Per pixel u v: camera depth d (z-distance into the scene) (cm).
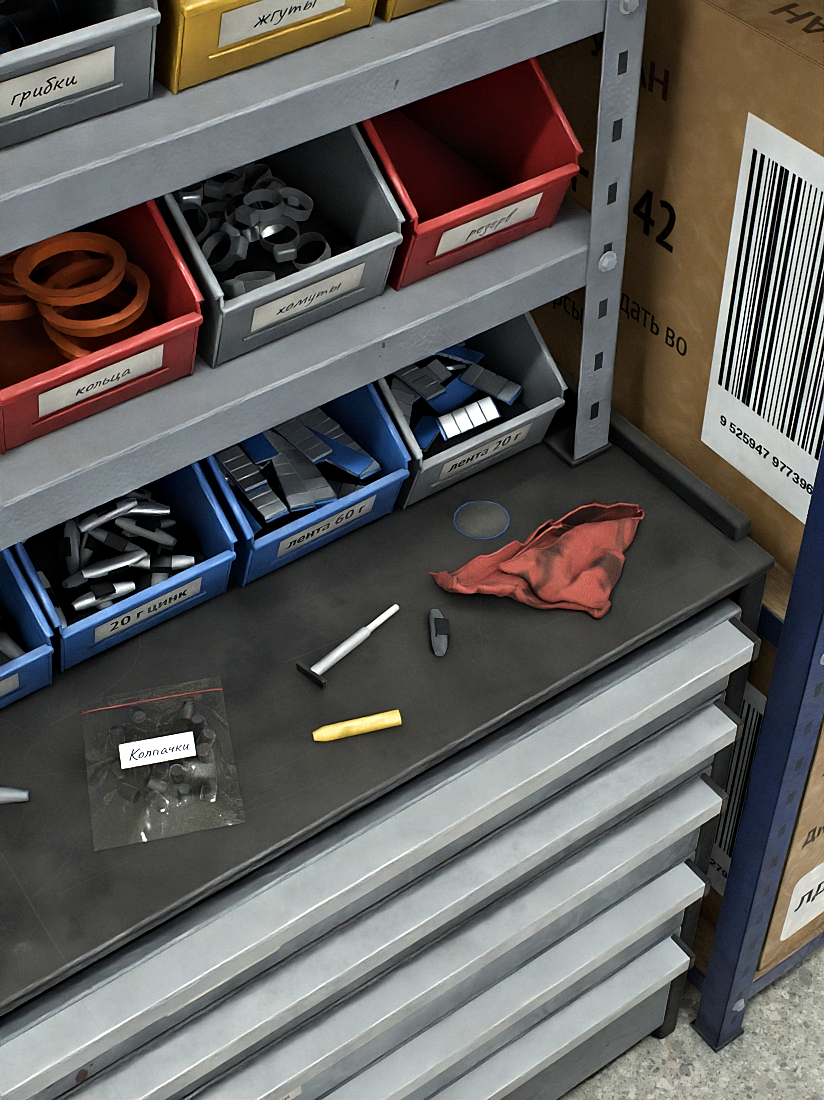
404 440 119.3
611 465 128.2
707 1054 171.0
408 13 96.8
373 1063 131.2
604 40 102.0
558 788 121.3
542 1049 145.9
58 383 95.4
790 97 107.4
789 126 108.6
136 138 87.0
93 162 85.4
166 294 101.2
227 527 112.1
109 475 99.2
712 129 115.6
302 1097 126.9
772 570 130.9
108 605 113.4
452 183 118.7
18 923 99.0
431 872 117.4
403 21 96.0
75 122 87.8
